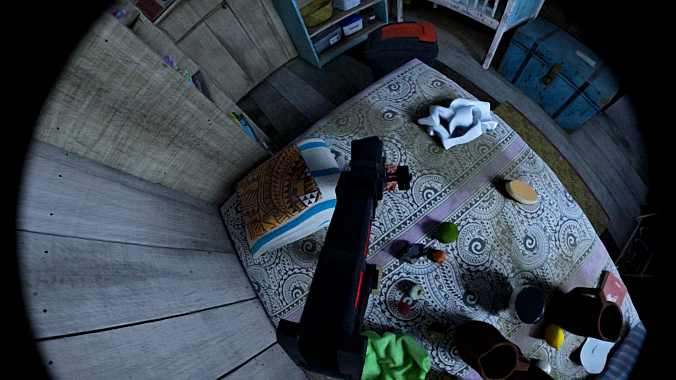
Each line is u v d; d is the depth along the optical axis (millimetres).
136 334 266
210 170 683
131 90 291
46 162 196
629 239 588
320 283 192
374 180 268
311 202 539
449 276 517
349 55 1417
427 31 701
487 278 483
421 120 569
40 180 179
